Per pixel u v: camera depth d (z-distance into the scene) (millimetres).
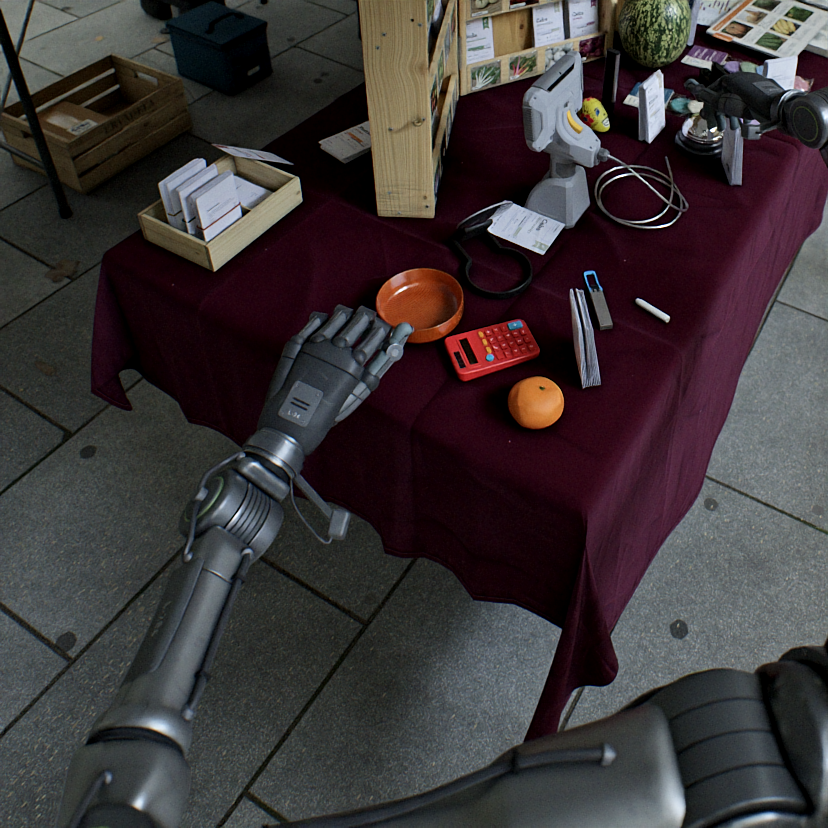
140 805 587
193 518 796
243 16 2915
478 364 1135
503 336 1185
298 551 1638
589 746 551
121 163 2482
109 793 590
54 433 1782
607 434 1084
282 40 3216
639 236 1404
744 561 1719
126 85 2720
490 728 1423
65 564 1563
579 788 529
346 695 1440
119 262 1242
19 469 1706
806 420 2026
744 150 1637
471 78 1684
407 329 979
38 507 1647
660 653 1554
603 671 1123
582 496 1009
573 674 1154
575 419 1098
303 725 1395
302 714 1409
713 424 1610
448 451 1059
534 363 1166
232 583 768
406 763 1367
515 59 1726
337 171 1460
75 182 2380
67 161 2341
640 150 1603
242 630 1507
